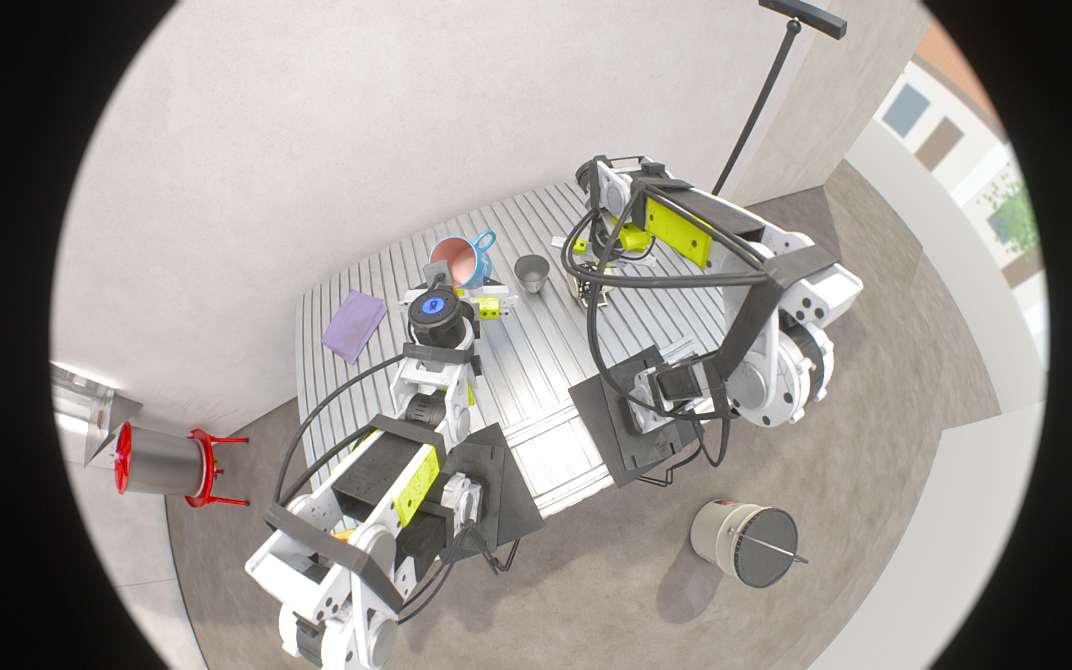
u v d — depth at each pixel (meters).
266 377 1.051
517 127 0.763
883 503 0.946
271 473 1.118
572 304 0.691
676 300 0.697
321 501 0.151
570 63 0.617
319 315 0.689
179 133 0.204
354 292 0.712
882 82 0.835
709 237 0.183
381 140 0.593
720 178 0.525
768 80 0.291
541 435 0.566
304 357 0.643
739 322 0.168
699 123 1.006
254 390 1.058
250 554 0.874
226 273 0.564
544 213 0.825
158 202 0.255
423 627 0.863
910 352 1.402
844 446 1.158
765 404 0.168
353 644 0.094
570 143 0.902
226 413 1.024
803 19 0.162
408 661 0.762
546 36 0.517
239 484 1.053
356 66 0.389
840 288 0.118
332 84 0.392
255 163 0.413
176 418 0.747
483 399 0.597
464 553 0.427
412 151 0.673
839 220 2.074
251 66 0.232
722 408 0.222
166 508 0.818
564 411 0.554
